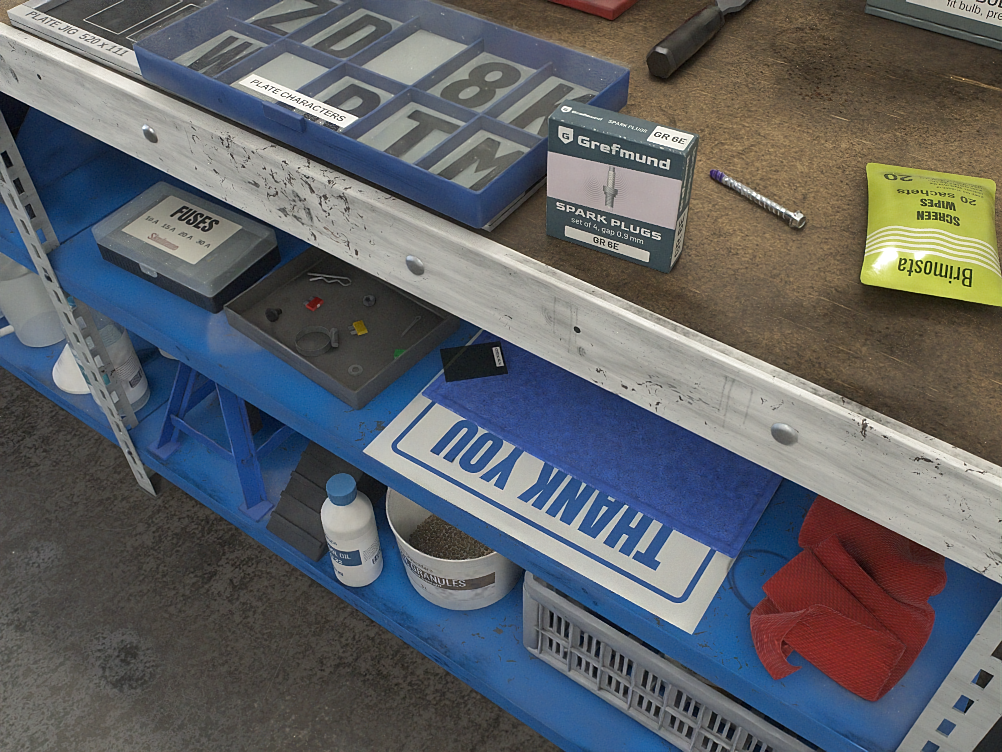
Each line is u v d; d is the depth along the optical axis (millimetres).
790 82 834
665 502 966
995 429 569
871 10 910
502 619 1281
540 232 701
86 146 1377
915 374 600
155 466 1483
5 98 1403
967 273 628
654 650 1247
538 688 1215
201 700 1338
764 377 598
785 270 668
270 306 1173
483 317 732
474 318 739
